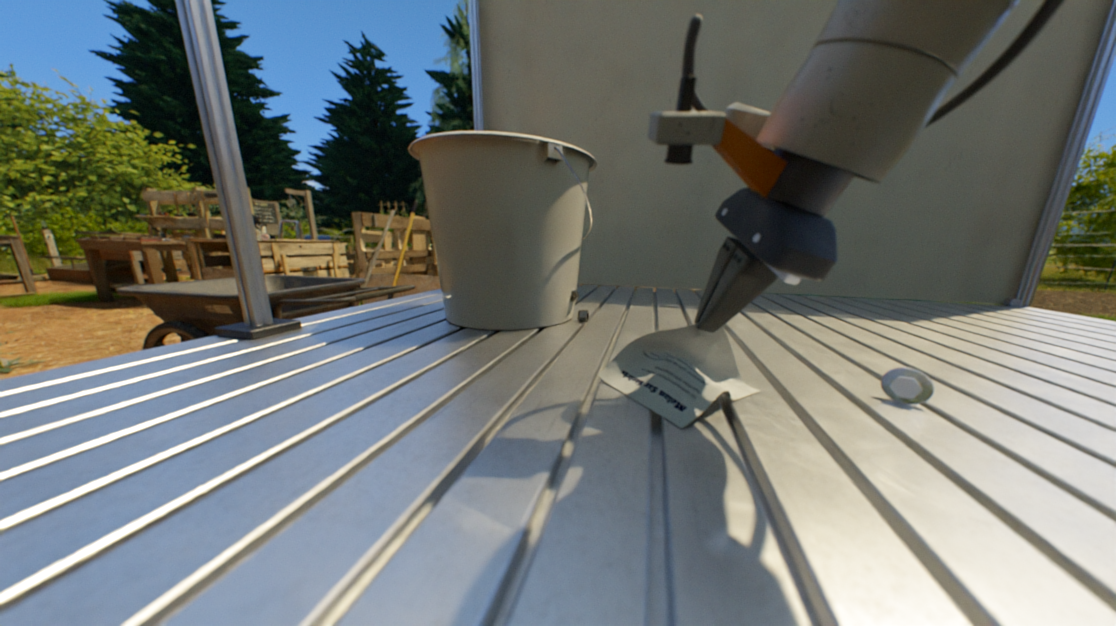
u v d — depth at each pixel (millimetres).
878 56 151
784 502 165
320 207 17015
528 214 429
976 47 148
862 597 121
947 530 151
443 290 493
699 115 175
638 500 164
